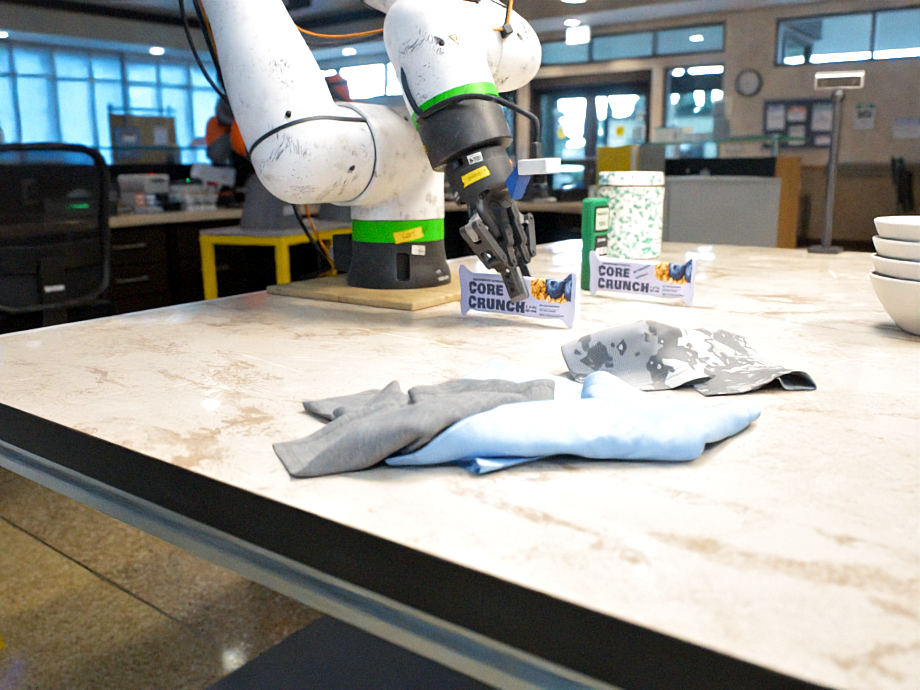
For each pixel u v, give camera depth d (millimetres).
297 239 3088
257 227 3118
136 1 11251
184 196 3613
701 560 365
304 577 463
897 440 520
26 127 11311
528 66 1004
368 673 1148
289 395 639
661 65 10196
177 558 1970
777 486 448
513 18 976
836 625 311
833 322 915
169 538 529
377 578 400
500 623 358
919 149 8612
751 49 9491
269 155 952
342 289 1121
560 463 487
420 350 792
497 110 893
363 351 790
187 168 4297
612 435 481
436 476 469
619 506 425
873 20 8671
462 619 371
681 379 642
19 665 1534
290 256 4746
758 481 456
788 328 883
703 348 716
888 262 820
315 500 436
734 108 9741
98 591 1813
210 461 495
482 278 942
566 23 10404
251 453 509
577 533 394
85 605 1753
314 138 951
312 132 950
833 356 752
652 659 314
